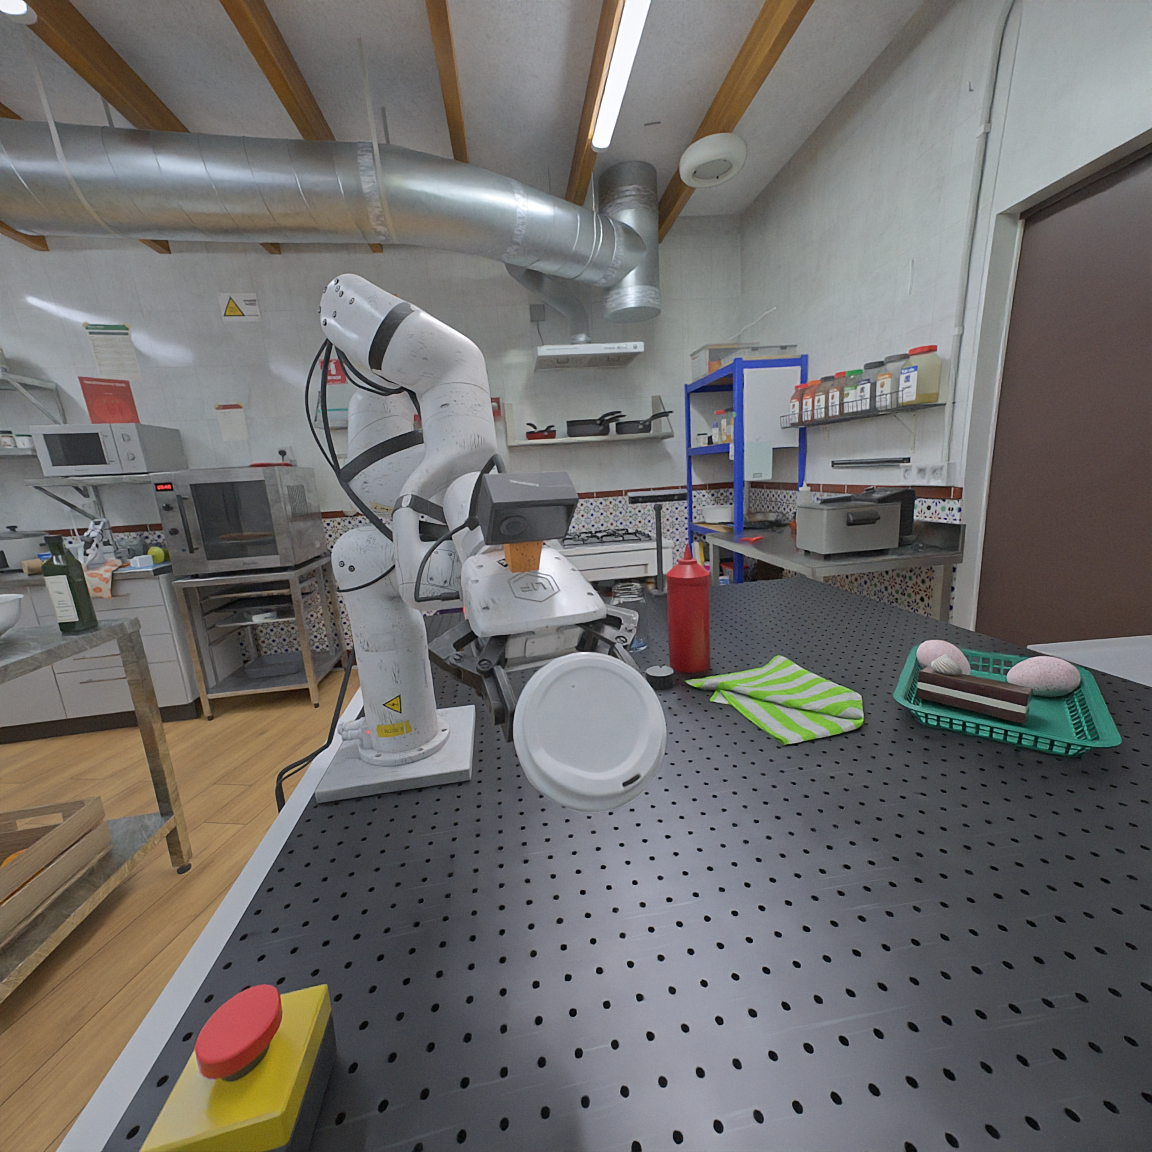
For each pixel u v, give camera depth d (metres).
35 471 3.051
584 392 3.353
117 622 1.524
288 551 2.729
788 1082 0.329
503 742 0.752
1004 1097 0.321
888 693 0.827
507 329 3.219
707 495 3.591
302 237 2.031
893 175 2.063
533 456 3.390
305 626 2.824
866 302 2.245
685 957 0.408
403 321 0.534
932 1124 0.310
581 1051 0.352
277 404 3.135
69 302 2.917
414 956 0.425
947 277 1.852
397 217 1.989
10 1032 1.290
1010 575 1.813
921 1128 0.308
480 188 2.064
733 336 3.400
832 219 2.424
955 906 0.442
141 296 2.949
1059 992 0.377
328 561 3.253
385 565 0.633
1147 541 1.444
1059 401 1.620
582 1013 0.373
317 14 1.736
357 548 0.639
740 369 2.639
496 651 0.353
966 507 1.872
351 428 0.670
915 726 0.721
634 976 0.396
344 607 3.419
